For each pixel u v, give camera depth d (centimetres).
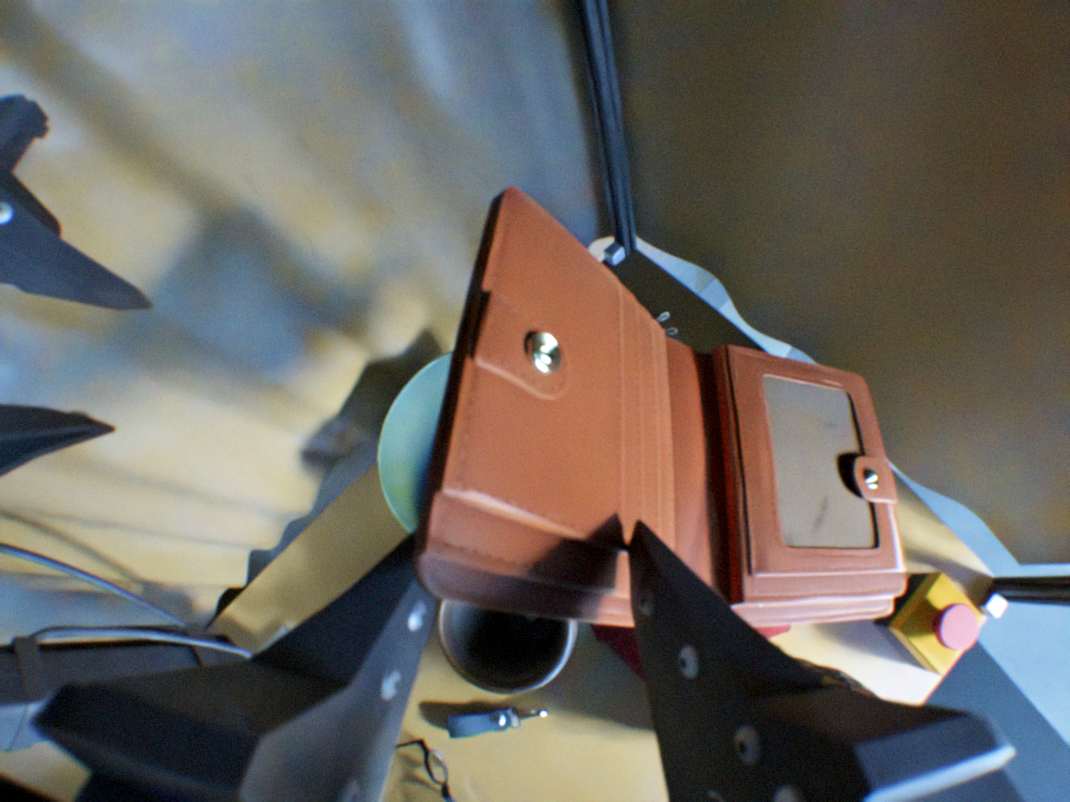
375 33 21.9
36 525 25.5
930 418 30.5
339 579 47.9
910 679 31.5
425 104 27.7
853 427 17.2
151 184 19.8
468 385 9.0
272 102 21.2
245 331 30.9
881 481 15.7
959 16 12.4
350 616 6.4
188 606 45.7
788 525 14.6
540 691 39.6
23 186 8.8
